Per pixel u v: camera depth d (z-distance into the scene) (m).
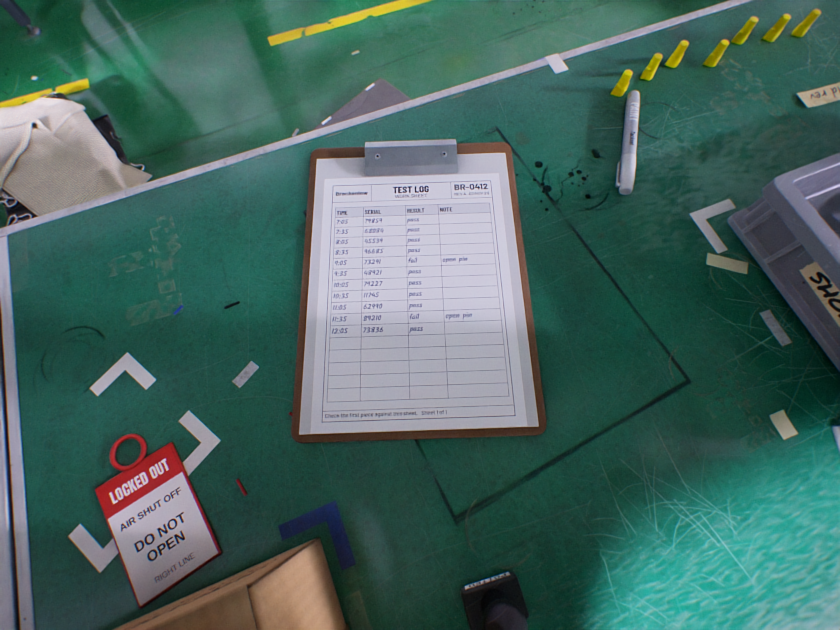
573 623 0.327
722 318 0.410
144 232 0.450
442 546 0.346
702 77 0.516
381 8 1.712
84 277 0.433
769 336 0.404
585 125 0.493
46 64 1.628
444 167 0.462
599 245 0.439
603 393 0.387
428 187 0.460
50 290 0.429
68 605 0.335
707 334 0.405
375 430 0.374
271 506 0.358
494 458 0.369
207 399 0.389
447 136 0.490
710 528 0.349
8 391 0.393
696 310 0.414
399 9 1.709
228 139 1.494
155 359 0.403
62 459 0.373
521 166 0.474
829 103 0.500
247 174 0.475
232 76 1.596
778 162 0.472
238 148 1.480
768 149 0.478
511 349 0.397
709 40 0.537
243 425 0.381
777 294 0.418
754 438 0.372
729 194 0.459
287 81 1.585
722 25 0.546
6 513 0.359
